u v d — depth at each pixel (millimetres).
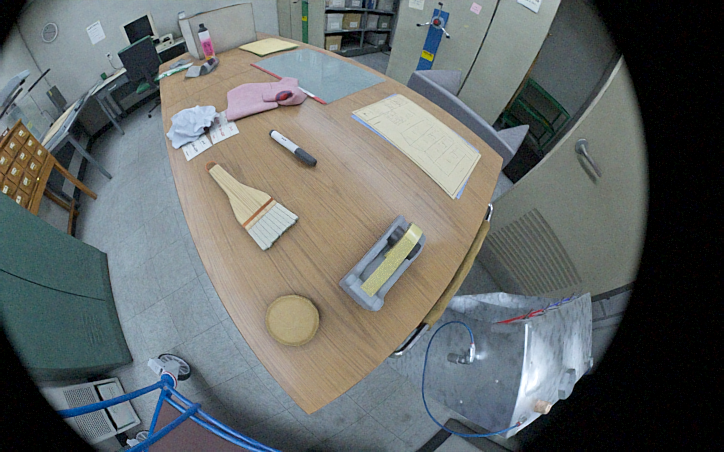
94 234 979
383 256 249
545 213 439
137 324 687
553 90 1005
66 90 982
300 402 150
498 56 767
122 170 1376
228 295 236
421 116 472
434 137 423
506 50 683
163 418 251
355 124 440
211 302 844
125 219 1087
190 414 292
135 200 1187
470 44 901
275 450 262
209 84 596
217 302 848
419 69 1424
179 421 228
